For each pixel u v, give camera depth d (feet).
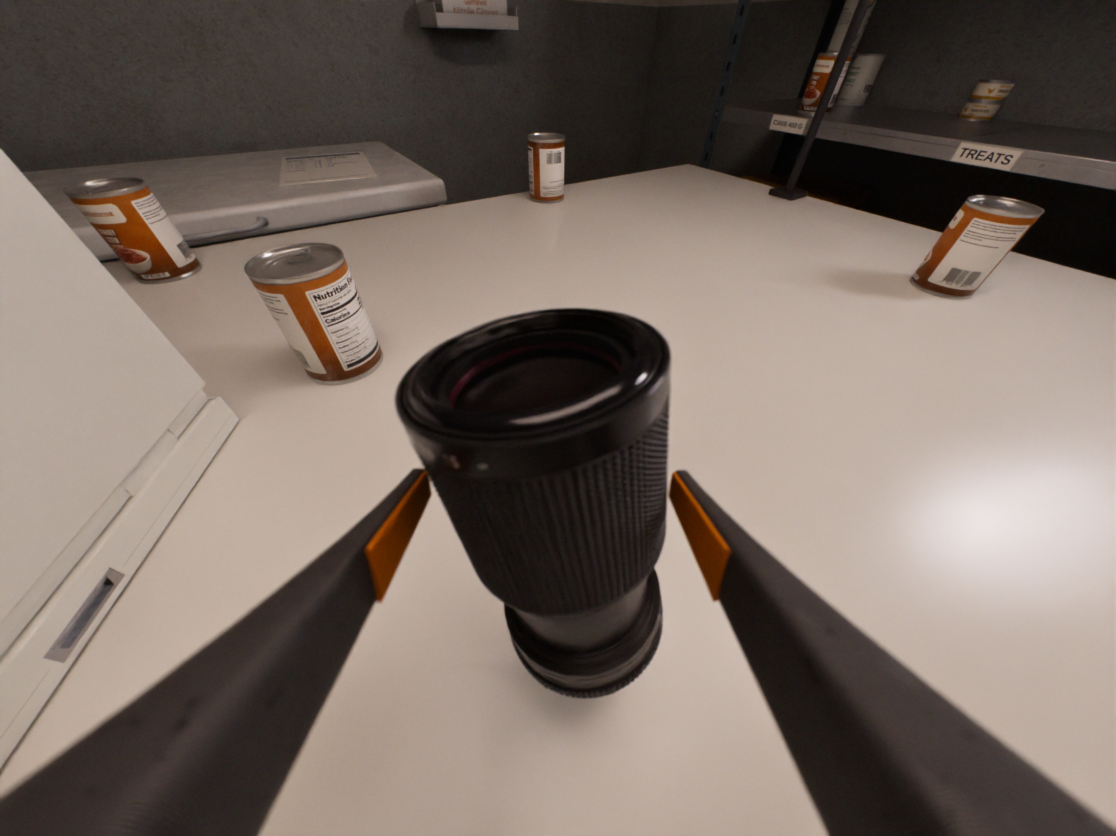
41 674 0.625
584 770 0.587
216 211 2.376
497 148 4.927
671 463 1.017
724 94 3.364
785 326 1.519
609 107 5.427
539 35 4.446
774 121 3.130
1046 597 0.785
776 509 0.922
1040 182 3.045
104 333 0.756
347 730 0.616
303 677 0.178
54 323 0.676
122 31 2.932
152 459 0.843
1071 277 1.893
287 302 1.007
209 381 1.222
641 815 0.554
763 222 2.396
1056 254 3.117
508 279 1.772
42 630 0.630
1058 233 3.068
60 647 0.665
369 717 0.628
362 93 3.899
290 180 2.838
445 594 0.769
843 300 1.682
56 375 0.673
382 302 1.600
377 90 3.949
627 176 3.145
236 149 3.641
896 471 1.011
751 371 1.307
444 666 0.681
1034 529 0.895
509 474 0.225
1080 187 2.902
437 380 0.315
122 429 0.777
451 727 0.621
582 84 5.037
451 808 0.556
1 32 2.673
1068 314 1.627
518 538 0.263
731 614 0.238
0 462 0.595
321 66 3.626
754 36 4.245
